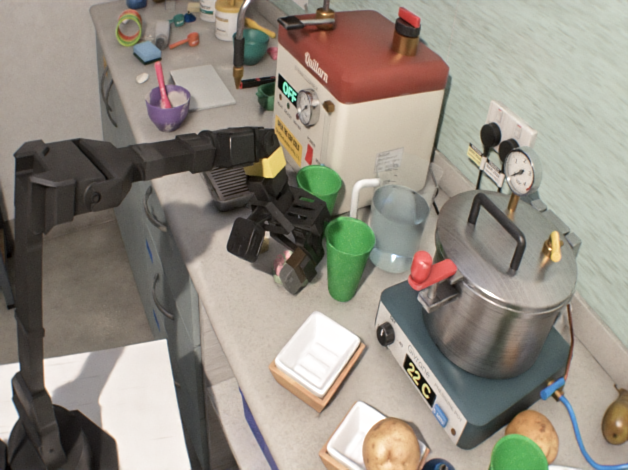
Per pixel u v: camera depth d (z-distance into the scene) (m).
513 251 0.695
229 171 1.117
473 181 1.125
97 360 0.871
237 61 1.000
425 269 0.625
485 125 0.997
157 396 0.841
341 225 0.910
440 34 1.120
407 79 0.976
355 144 0.996
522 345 0.694
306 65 1.017
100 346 1.887
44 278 2.079
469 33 1.042
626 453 0.732
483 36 1.009
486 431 0.708
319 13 1.038
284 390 0.781
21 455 0.632
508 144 0.952
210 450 1.377
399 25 0.983
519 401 0.724
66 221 0.503
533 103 0.932
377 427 0.637
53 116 1.996
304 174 1.003
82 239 2.279
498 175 1.005
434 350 0.764
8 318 1.896
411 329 0.789
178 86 1.264
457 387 0.719
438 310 0.747
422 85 1.004
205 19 1.780
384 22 1.132
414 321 0.801
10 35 1.728
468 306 0.692
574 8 0.798
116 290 2.096
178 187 1.097
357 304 0.922
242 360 0.811
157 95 1.258
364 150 1.015
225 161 0.683
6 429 0.738
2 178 1.988
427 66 0.997
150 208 1.336
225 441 1.389
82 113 2.064
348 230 0.916
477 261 0.678
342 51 0.979
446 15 1.090
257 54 1.512
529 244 0.709
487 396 0.711
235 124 1.299
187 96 1.252
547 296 0.653
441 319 0.743
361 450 0.694
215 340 1.166
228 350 0.829
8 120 1.888
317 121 1.023
